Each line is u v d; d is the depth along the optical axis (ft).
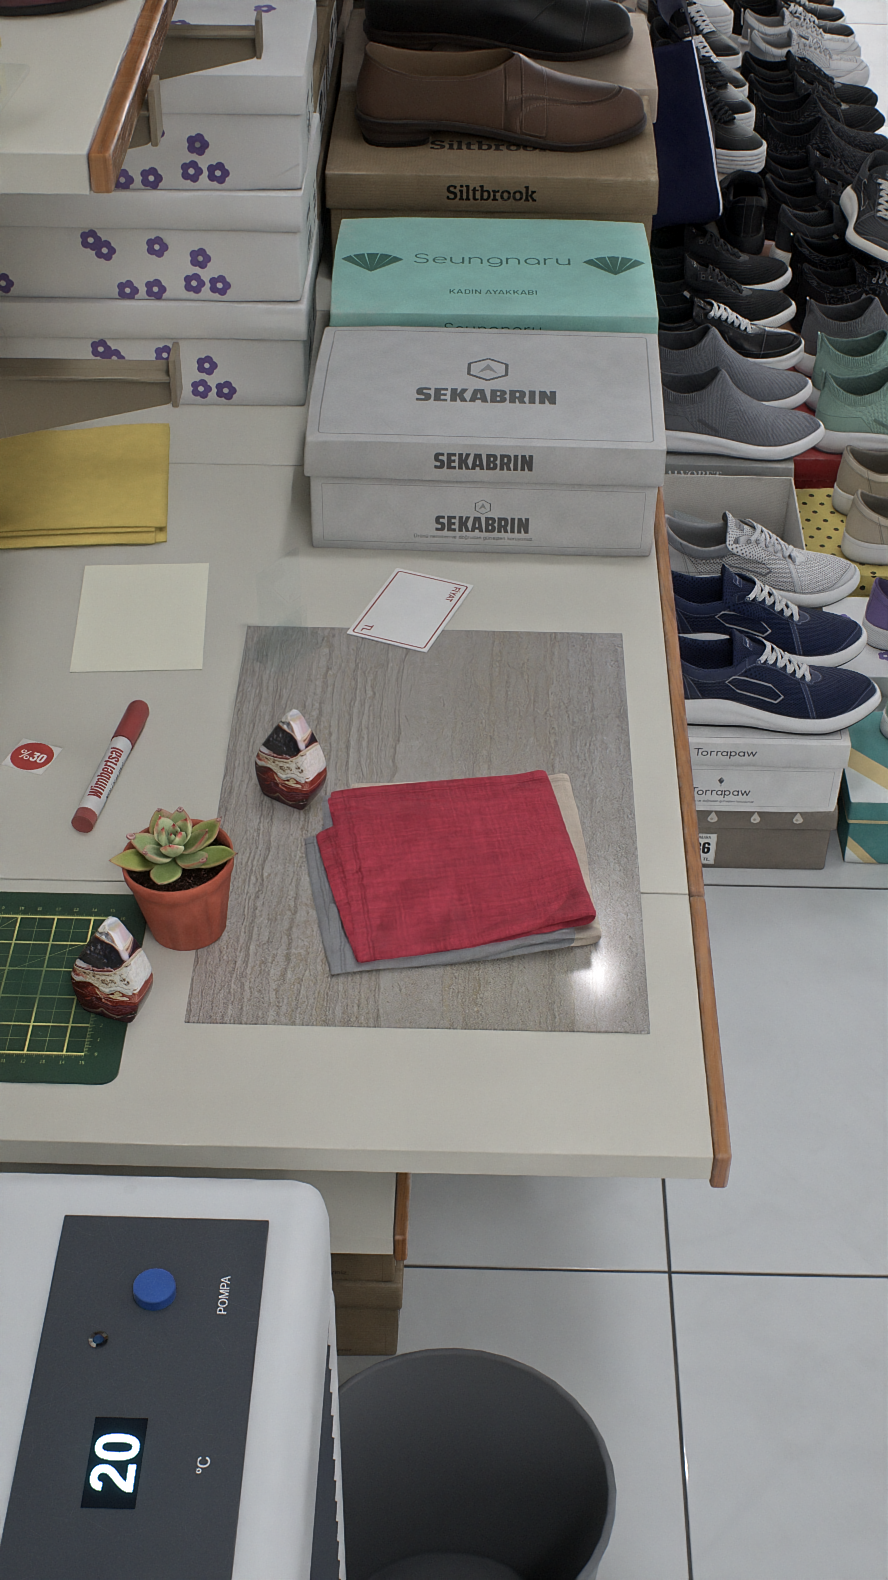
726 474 9.930
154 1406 3.420
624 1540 6.485
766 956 8.440
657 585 5.856
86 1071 4.458
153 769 5.230
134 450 6.305
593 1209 7.465
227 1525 3.258
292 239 6.214
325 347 6.123
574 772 5.227
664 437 5.756
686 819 5.104
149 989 4.555
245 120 5.987
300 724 4.989
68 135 3.429
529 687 5.488
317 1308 3.636
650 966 4.723
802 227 11.970
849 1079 7.943
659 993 4.659
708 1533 6.505
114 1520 3.262
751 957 8.435
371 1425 5.926
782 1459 6.706
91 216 6.172
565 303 6.340
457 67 7.151
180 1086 4.439
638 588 5.844
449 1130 4.355
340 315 6.302
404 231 6.702
